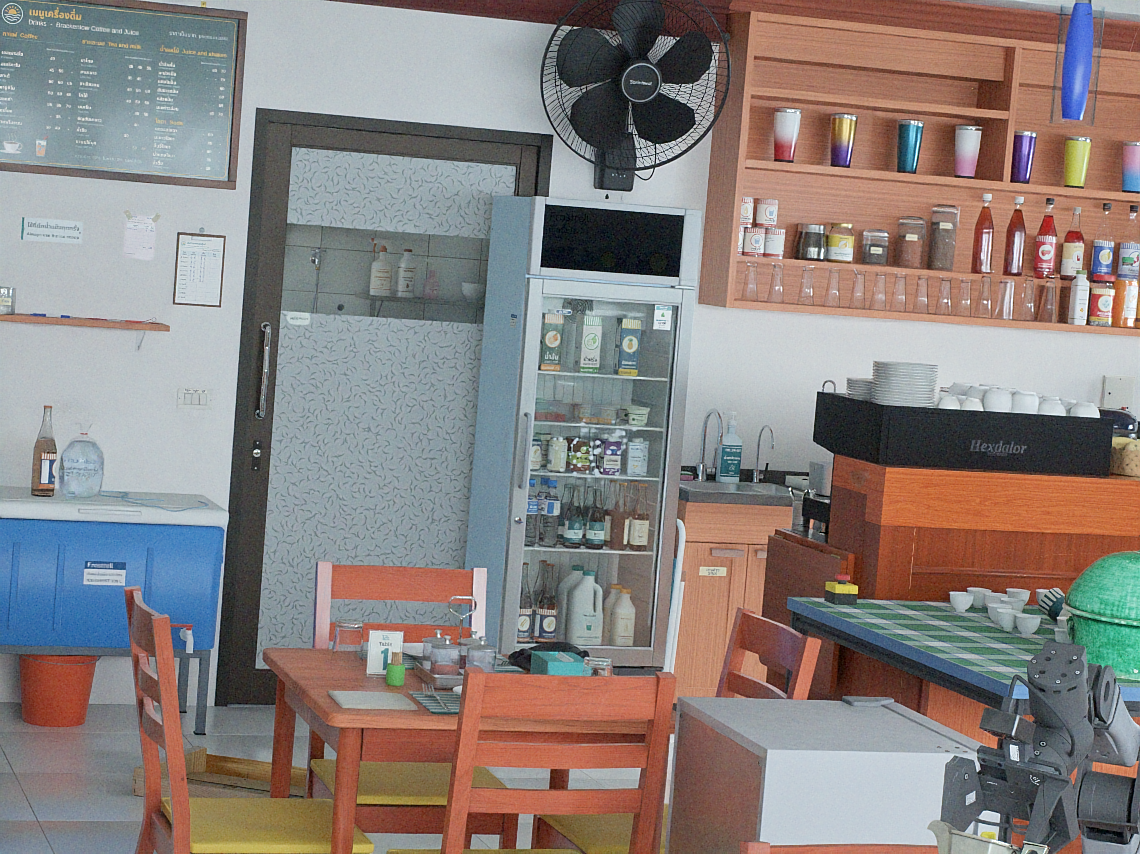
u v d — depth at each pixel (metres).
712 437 9.643
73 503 8.360
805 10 9.565
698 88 9.498
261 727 8.770
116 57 8.760
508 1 9.144
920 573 7.586
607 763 4.966
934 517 7.553
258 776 7.930
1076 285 9.770
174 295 8.895
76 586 8.376
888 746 4.672
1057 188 9.663
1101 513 7.716
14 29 8.652
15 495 8.436
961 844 2.722
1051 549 7.720
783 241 9.536
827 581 7.736
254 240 8.961
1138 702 6.249
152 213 8.853
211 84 8.865
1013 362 9.988
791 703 5.033
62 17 8.695
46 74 8.696
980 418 7.712
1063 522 7.681
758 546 9.300
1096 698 2.907
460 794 4.896
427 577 6.263
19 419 8.783
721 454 9.573
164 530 8.442
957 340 9.908
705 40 8.967
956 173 9.666
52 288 8.776
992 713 2.748
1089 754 2.870
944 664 6.436
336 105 9.009
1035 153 9.923
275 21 8.918
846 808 4.607
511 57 9.182
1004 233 9.915
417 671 5.613
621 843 5.522
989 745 7.725
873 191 9.736
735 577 9.285
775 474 9.716
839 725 4.840
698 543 9.230
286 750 5.797
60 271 8.778
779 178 9.617
